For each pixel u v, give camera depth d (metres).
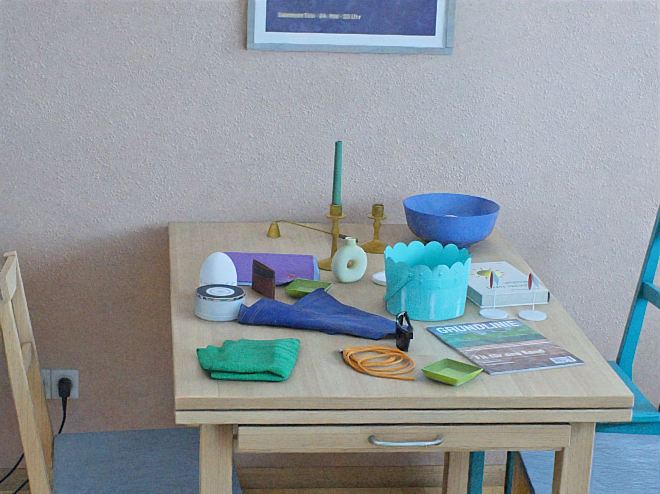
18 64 3.811
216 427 2.855
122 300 4.007
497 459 4.249
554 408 2.863
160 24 3.823
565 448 2.946
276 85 3.896
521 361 3.004
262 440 2.812
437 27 3.891
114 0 3.794
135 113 3.877
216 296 3.179
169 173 3.928
